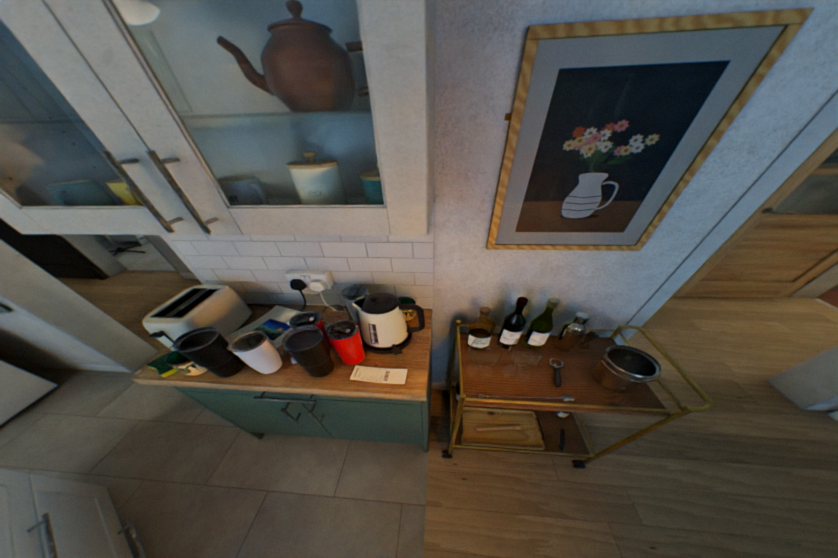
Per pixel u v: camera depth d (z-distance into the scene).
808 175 1.595
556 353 0.999
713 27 0.459
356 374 0.799
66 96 0.384
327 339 0.862
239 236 0.883
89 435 1.457
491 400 0.790
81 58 0.350
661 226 0.752
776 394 1.554
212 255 0.956
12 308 1.346
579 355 0.988
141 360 1.869
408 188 0.445
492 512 1.126
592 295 0.969
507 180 0.676
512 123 0.585
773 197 1.694
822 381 1.395
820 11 0.447
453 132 0.620
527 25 0.485
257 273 1.007
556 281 0.933
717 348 1.866
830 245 1.942
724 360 1.775
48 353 1.718
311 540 1.066
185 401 1.622
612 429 1.408
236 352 0.702
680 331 2.020
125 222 0.544
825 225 1.817
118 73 0.359
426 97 0.353
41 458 1.362
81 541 0.941
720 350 1.850
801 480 1.192
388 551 1.032
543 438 1.196
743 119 0.561
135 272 3.095
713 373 1.690
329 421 1.090
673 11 0.460
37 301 1.374
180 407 1.588
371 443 1.380
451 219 0.787
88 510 1.070
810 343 1.882
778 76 0.509
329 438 1.408
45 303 1.403
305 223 0.512
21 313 1.375
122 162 0.423
